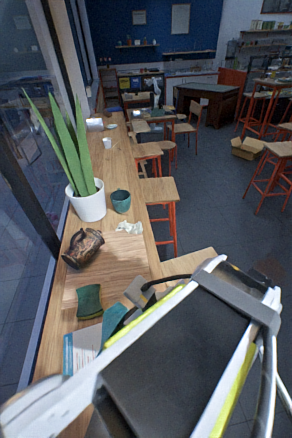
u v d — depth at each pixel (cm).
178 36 501.7
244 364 12.7
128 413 9.5
